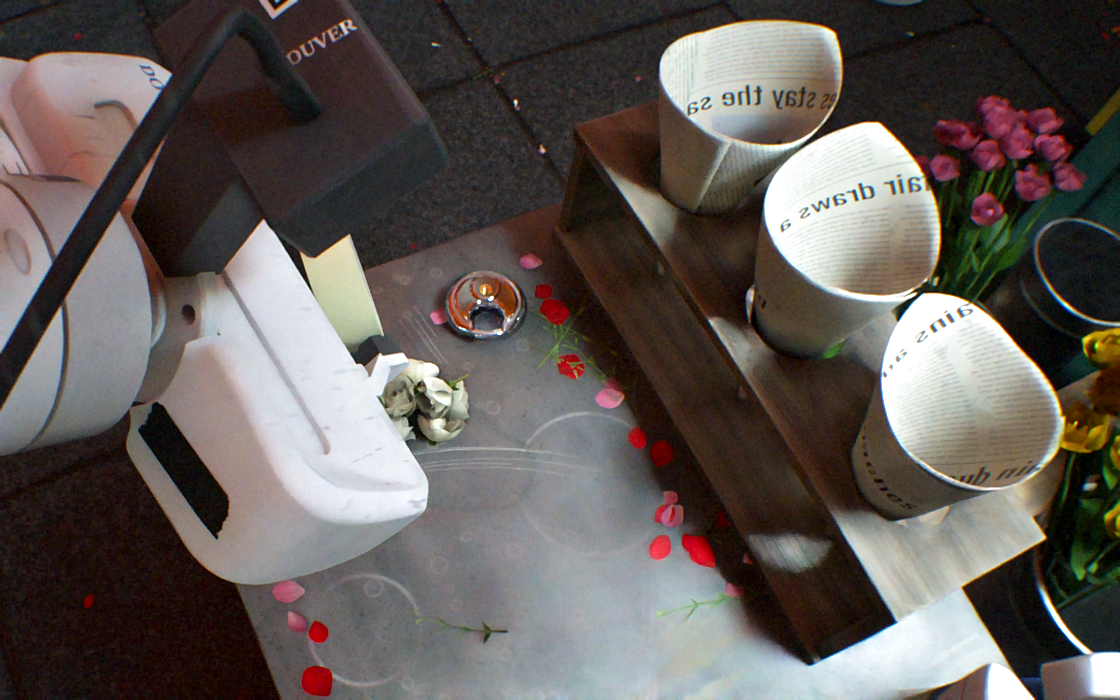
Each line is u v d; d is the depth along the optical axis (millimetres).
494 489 693
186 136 224
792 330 569
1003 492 548
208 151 220
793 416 568
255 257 302
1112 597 744
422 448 706
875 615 543
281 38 209
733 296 603
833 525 544
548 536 679
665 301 746
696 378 718
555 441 709
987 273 1421
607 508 688
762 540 665
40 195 217
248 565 270
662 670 640
